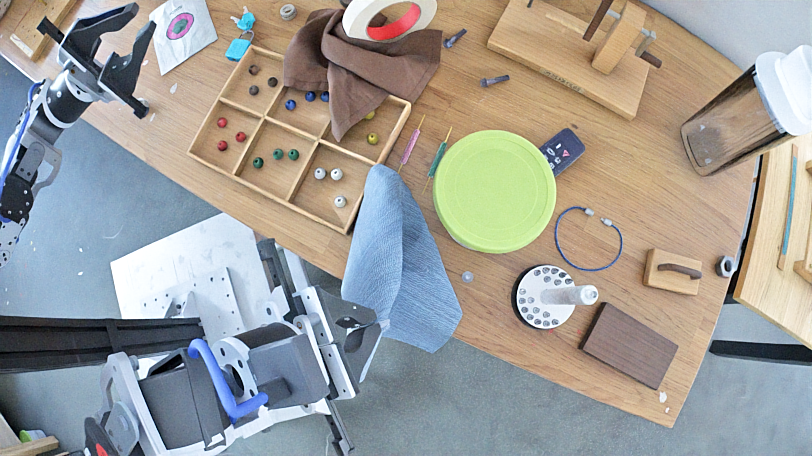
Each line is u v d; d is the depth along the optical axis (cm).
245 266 84.4
